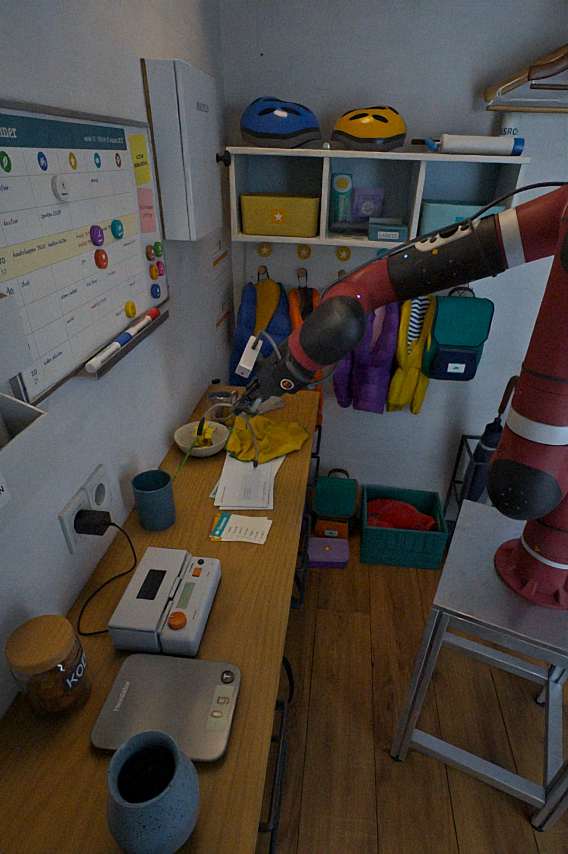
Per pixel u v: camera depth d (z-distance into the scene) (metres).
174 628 0.670
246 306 1.526
